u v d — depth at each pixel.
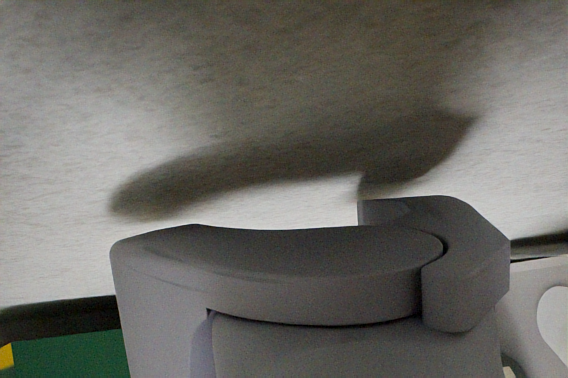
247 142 0.180
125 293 0.213
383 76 0.142
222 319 0.175
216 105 0.147
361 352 0.144
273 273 0.163
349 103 0.158
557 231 0.561
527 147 0.227
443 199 0.219
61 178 0.189
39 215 0.235
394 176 0.252
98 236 0.298
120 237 0.310
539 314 0.569
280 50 0.121
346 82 0.143
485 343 0.162
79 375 0.610
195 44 0.113
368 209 0.244
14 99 0.125
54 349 0.600
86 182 0.198
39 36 0.101
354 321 0.162
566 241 0.687
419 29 0.119
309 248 0.179
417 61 0.135
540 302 0.566
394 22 0.115
